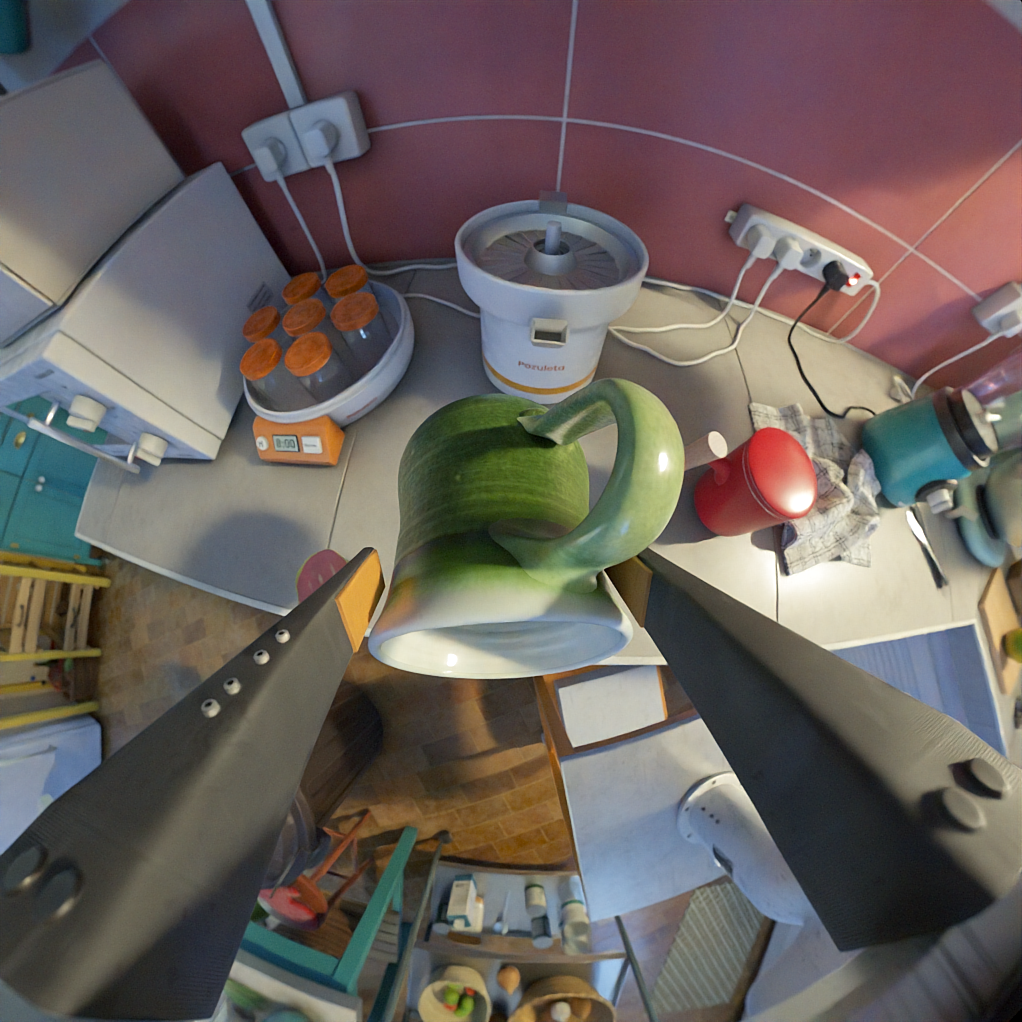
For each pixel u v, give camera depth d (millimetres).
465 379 387
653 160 258
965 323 232
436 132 254
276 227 367
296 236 392
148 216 166
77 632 966
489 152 282
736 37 100
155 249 182
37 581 760
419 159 291
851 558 301
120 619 1171
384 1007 373
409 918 774
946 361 287
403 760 1033
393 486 349
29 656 659
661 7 96
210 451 342
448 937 524
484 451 110
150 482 367
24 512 737
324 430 318
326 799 581
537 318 222
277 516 343
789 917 109
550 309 212
